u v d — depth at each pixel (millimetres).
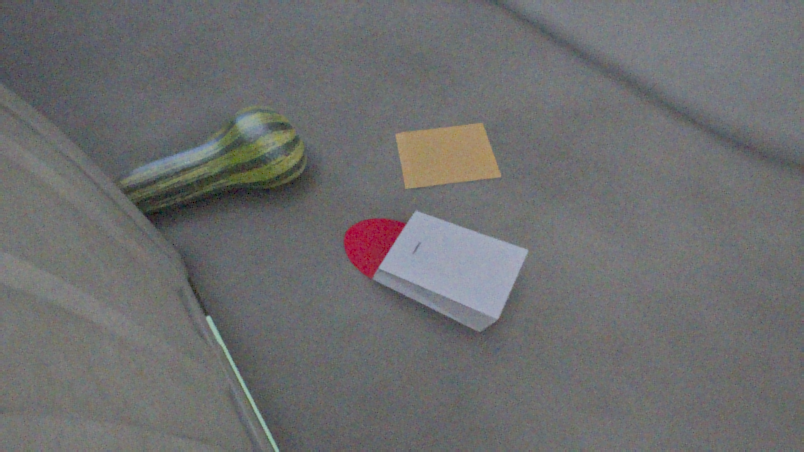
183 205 868
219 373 570
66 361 272
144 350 395
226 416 516
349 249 796
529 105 994
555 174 878
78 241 404
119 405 296
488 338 695
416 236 734
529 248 785
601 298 726
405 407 642
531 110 984
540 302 726
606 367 663
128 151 957
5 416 203
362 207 850
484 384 656
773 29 802
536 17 1151
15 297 271
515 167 892
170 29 1218
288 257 792
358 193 870
